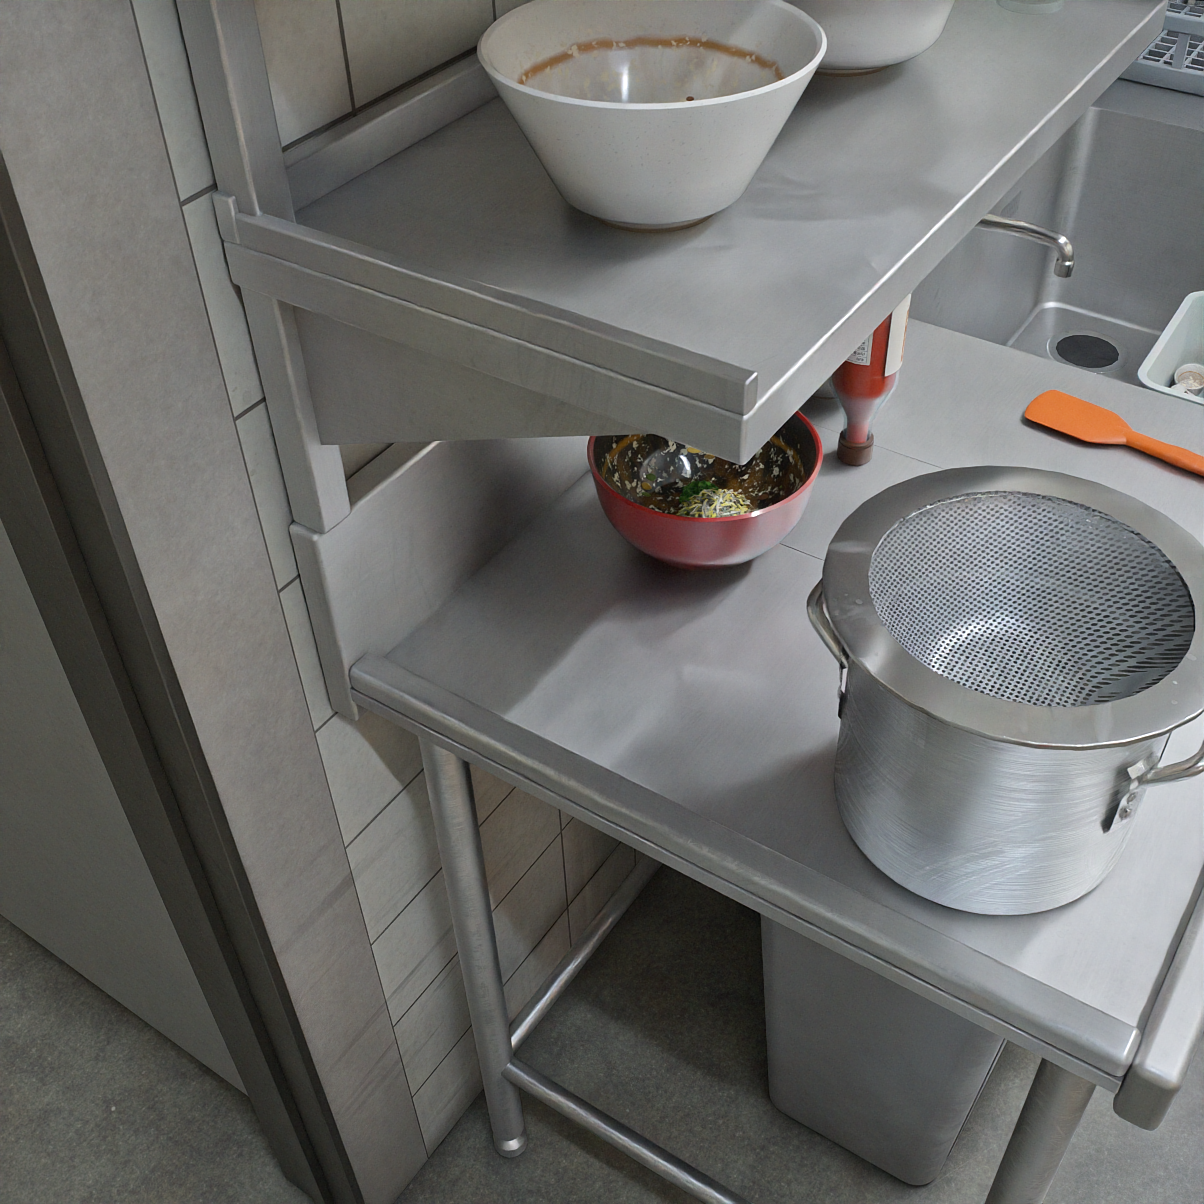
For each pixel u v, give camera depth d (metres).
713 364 0.643
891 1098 1.417
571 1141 1.586
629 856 1.772
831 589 0.810
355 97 0.853
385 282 0.735
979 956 0.819
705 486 1.155
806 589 1.103
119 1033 1.707
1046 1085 0.879
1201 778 0.943
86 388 0.759
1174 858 0.894
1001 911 0.855
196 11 0.702
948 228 0.798
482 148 0.879
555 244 0.778
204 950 1.199
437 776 1.106
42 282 0.701
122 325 0.764
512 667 1.047
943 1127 1.401
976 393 1.303
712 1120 1.600
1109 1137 1.564
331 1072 1.297
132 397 0.790
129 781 1.048
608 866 1.721
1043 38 1.000
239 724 0.986
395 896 1.278
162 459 0.828
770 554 1.136
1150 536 0.837
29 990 1.756
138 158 0.731
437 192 0.834
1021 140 0.867
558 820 1.535
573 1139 1.588
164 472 0.833
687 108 0.679
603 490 1.067
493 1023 1.369
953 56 0.976
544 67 0.804
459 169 0.857
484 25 0.932
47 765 1.188
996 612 0.952
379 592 1.023
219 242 0.803
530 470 1.145
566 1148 1.580
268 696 1.003
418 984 1.387
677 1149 1.575
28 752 1.198
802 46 0.763
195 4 0.699
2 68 0.643
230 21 0.705
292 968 1.169
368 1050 1.346
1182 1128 1.568
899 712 0.792
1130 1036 0.776
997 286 1.779
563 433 0.752
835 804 0.938
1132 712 0.729
